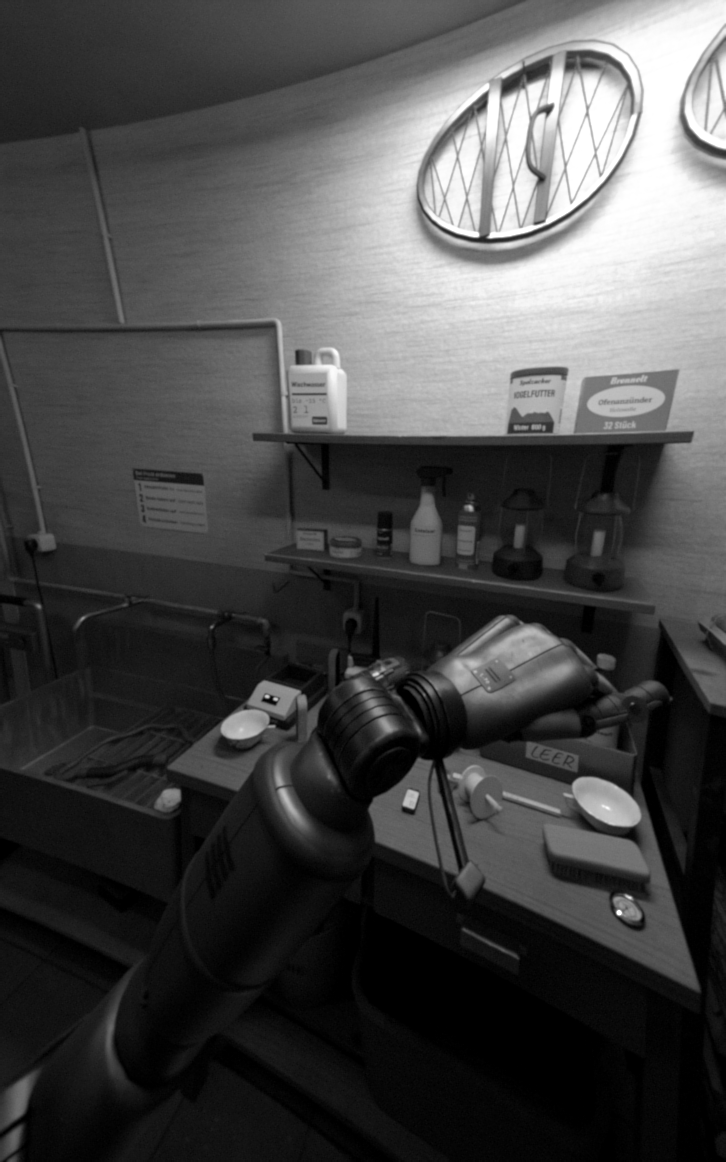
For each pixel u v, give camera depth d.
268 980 0.429
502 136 1.006
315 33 1.020
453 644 1.286
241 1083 1.255
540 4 0.954
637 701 0.526
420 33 1.014
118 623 1.764
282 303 1.261
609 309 0.990
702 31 0.885
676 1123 0.764
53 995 1.438
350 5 0.965
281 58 1.078
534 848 0.848
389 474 1.248
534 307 1.037
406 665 1.032
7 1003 1.435
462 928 0.794
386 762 0.418
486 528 1.178
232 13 0.996
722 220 0.911
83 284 1.495
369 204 1.126
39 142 1.434
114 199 1.386
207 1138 1.186
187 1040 0.424
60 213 1.465
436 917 0.839
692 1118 0.909
